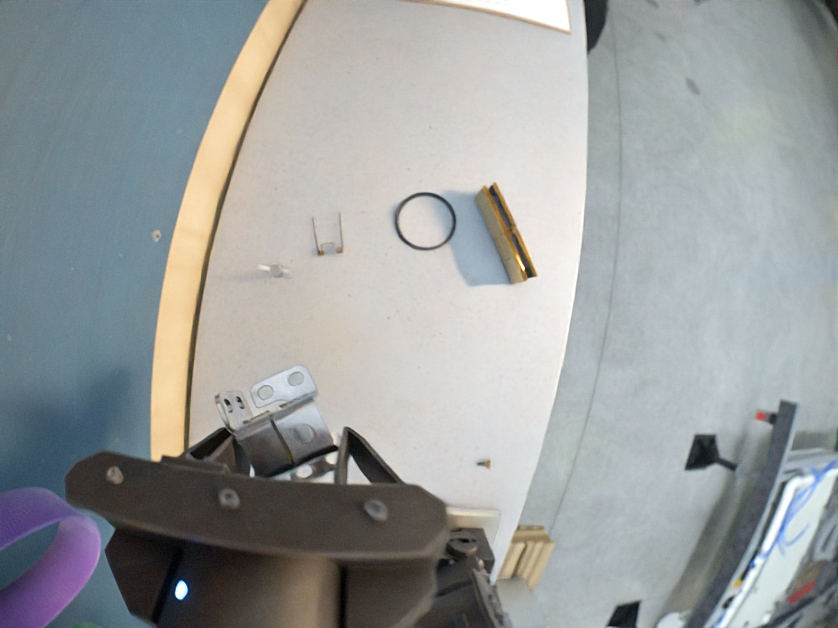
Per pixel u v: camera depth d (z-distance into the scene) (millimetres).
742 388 1386
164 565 64
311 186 384
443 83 392
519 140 397
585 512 1331
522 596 1041
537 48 399
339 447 120
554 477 1321
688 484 1367
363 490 74
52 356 160
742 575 906
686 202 1361
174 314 341
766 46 1453
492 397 395
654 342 1346
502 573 1159
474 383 393
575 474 1327
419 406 390
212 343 377
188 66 228
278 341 382
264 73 386
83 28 108
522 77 398
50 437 155
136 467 64
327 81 384
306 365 384
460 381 393
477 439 394
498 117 396
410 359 390
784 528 865
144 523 51
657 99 1358
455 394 392
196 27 212
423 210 391
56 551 117
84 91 134
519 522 1314
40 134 113
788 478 890
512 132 396
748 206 1393
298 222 383
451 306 392
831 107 1521
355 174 386
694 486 1370
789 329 1417
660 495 1356
